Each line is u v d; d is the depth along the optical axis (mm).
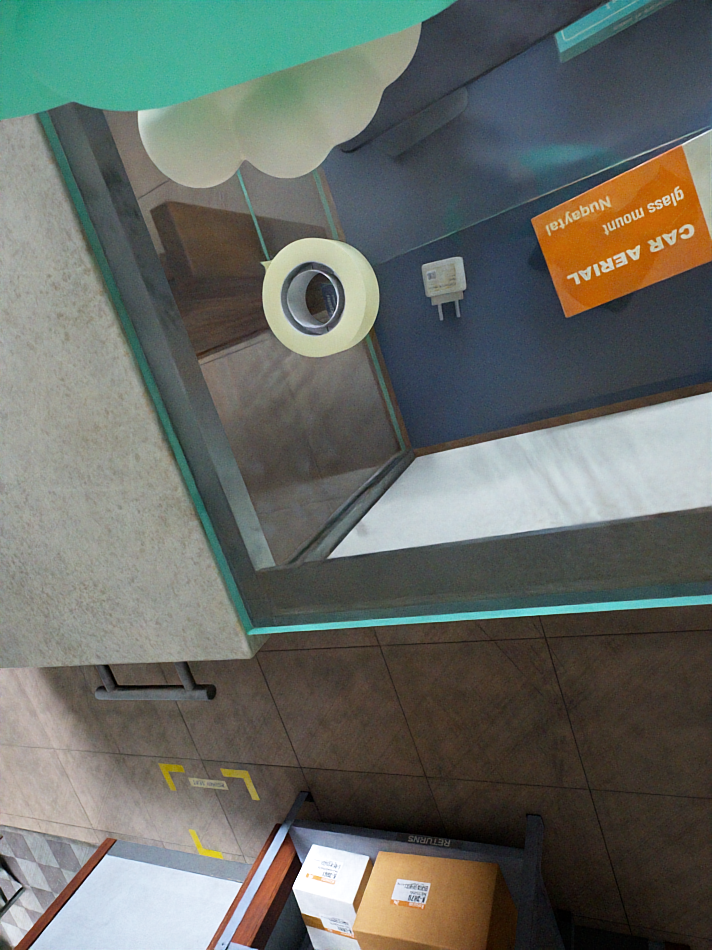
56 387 373
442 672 1468
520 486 448
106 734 2235
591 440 505
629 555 261
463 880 1413
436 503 477
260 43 65
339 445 1384
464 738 1506
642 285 489
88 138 313
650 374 547
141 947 1929
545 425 605
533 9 339
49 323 358
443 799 1604
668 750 1277
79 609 441
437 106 499
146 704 2059
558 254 508
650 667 1234
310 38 68
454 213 574
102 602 426
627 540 260
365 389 1309
